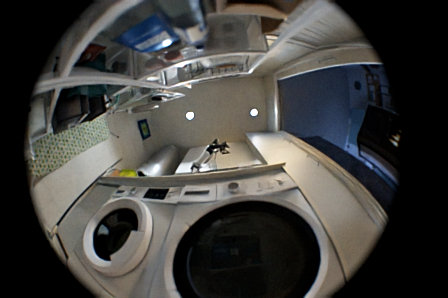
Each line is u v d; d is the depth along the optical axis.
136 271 0.159
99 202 0.530
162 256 0.239
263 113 1.978
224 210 0.378
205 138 2.241
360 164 0.487
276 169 0.627
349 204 0.277
